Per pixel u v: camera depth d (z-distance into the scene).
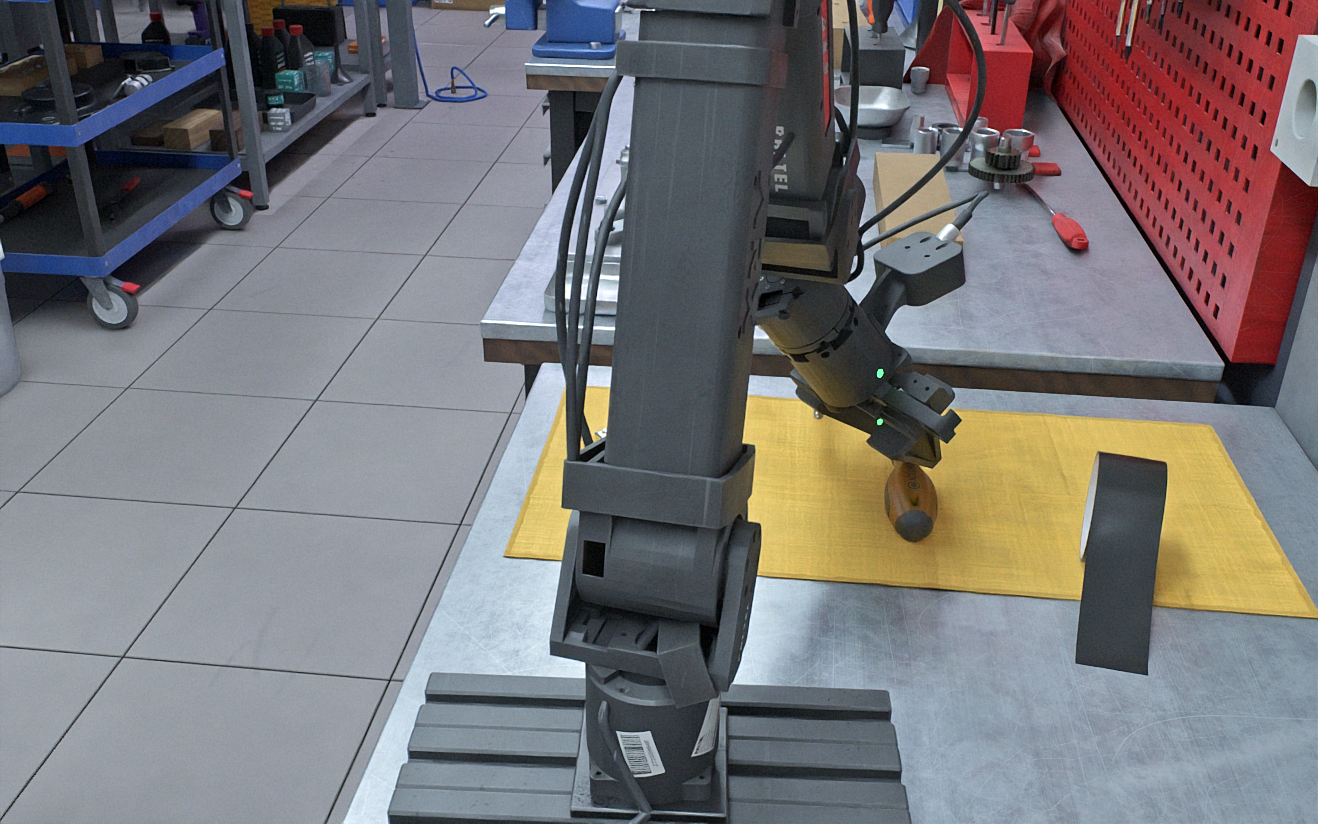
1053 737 0.660
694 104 0.483
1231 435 0.949
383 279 3.467
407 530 2.382
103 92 3.308
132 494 2.483
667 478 0.508
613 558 0.525
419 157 4.460
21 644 2.074
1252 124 0.996
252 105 3.804
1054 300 1.123
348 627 2.122
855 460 0.907
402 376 2.949
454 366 2.998
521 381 2.933
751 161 0.486
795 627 0.739
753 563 0.542
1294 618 0.752
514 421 2.762
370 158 4.450
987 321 1.081
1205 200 1.096
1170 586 0.777
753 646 0.724
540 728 0.605
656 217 0.497
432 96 5.163
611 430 0.521
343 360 3.019
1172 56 1.219
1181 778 0.635
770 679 0.698
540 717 0.611
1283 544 0.821
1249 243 0.986
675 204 0.493
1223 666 0.712
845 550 0.808
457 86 5.317
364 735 1.898
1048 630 0.739
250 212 3.770
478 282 3.456
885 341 0.819
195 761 1.844
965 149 1.518
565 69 1.899
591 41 1.960
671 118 0.487
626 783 0.534
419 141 4.633
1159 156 1.361
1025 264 1.199
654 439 0.515
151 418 2.756
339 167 4.349
